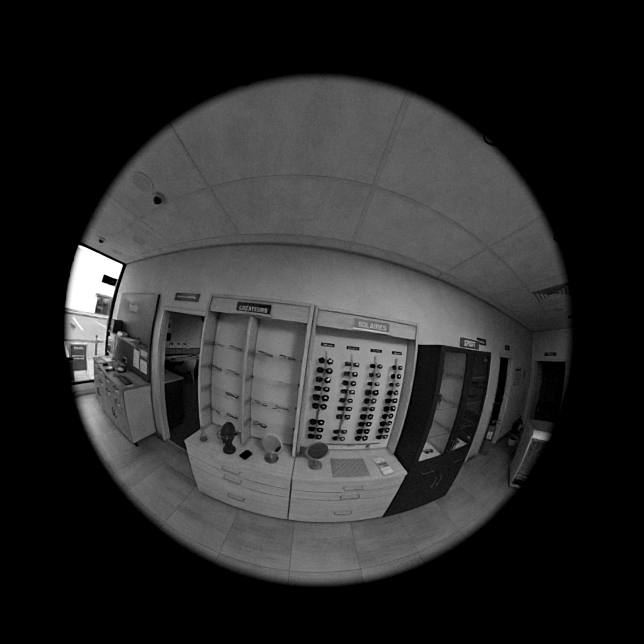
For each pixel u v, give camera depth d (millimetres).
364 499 682
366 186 588
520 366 1328
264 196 722
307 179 595
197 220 844
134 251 978
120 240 641
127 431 572
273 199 755
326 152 411
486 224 446
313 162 477
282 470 755
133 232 648
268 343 1183
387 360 1204
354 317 1111
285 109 180
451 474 704
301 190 681
